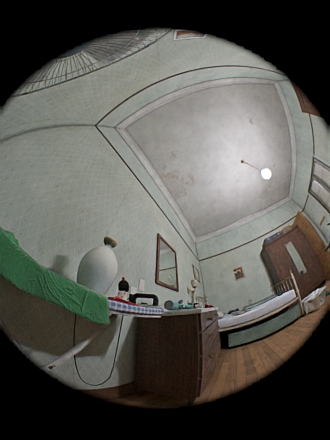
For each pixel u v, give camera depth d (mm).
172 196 3064
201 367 195
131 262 923
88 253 383
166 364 277
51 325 188
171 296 1220
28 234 304
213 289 2703
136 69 371
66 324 257
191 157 2326
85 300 151
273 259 1759
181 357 298
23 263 83
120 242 913
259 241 2740
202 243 4092
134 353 403
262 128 1442
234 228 3664
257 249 2638
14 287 134
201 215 3501
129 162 1760
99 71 228
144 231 1337
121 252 873
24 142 265
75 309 122
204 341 370
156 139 2083
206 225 3803
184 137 2021
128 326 546
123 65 262
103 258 382
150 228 1505
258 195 2816
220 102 1317
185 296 1569
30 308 153
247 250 2850
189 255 2798
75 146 750
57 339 155
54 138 524
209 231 4016
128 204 1258
